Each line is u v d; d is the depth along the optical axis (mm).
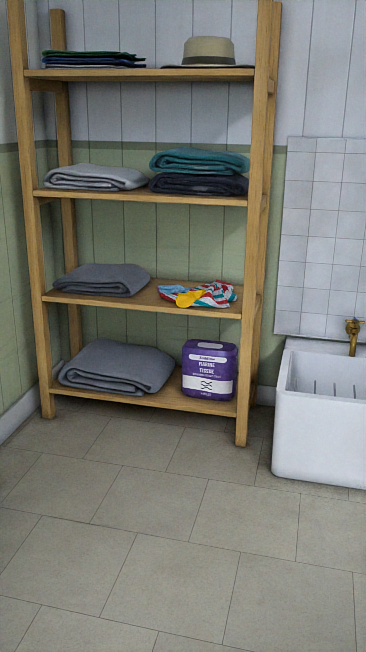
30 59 2018
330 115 1921
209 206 2130
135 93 2051
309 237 2073
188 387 2108
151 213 2194
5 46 1855
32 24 2007
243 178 1942
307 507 1749
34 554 1549
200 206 2138
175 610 1380
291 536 1628
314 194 2016
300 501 1775
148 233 2225
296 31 1857
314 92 1908
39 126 2130
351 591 1440
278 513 1721
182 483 1855
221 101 1990
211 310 1915
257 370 2270
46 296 2039
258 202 1742
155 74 1683
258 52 1595
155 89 2029
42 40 2064
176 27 1941
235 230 2138
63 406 2327
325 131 1943
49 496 1783
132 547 1579
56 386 2193
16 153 1989
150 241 2235
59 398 2392
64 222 2246
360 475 1813
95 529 1645
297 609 1386
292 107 1941
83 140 2158
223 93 1979
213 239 2171
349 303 2122
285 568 1512
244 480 1874
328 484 1855
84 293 2059
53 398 2229
